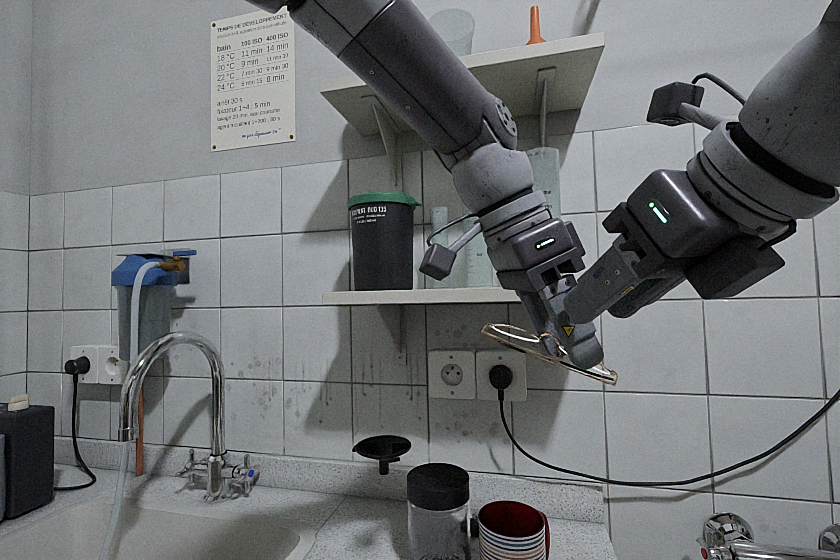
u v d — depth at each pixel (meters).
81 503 0.739
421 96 0.302
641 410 0.647
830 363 0.588
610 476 0.655
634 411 0.650
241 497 0.755
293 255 0.815
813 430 0.590
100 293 0.938
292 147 0.824
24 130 1.000
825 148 0.177
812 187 0.195
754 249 0.222
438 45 0.292
